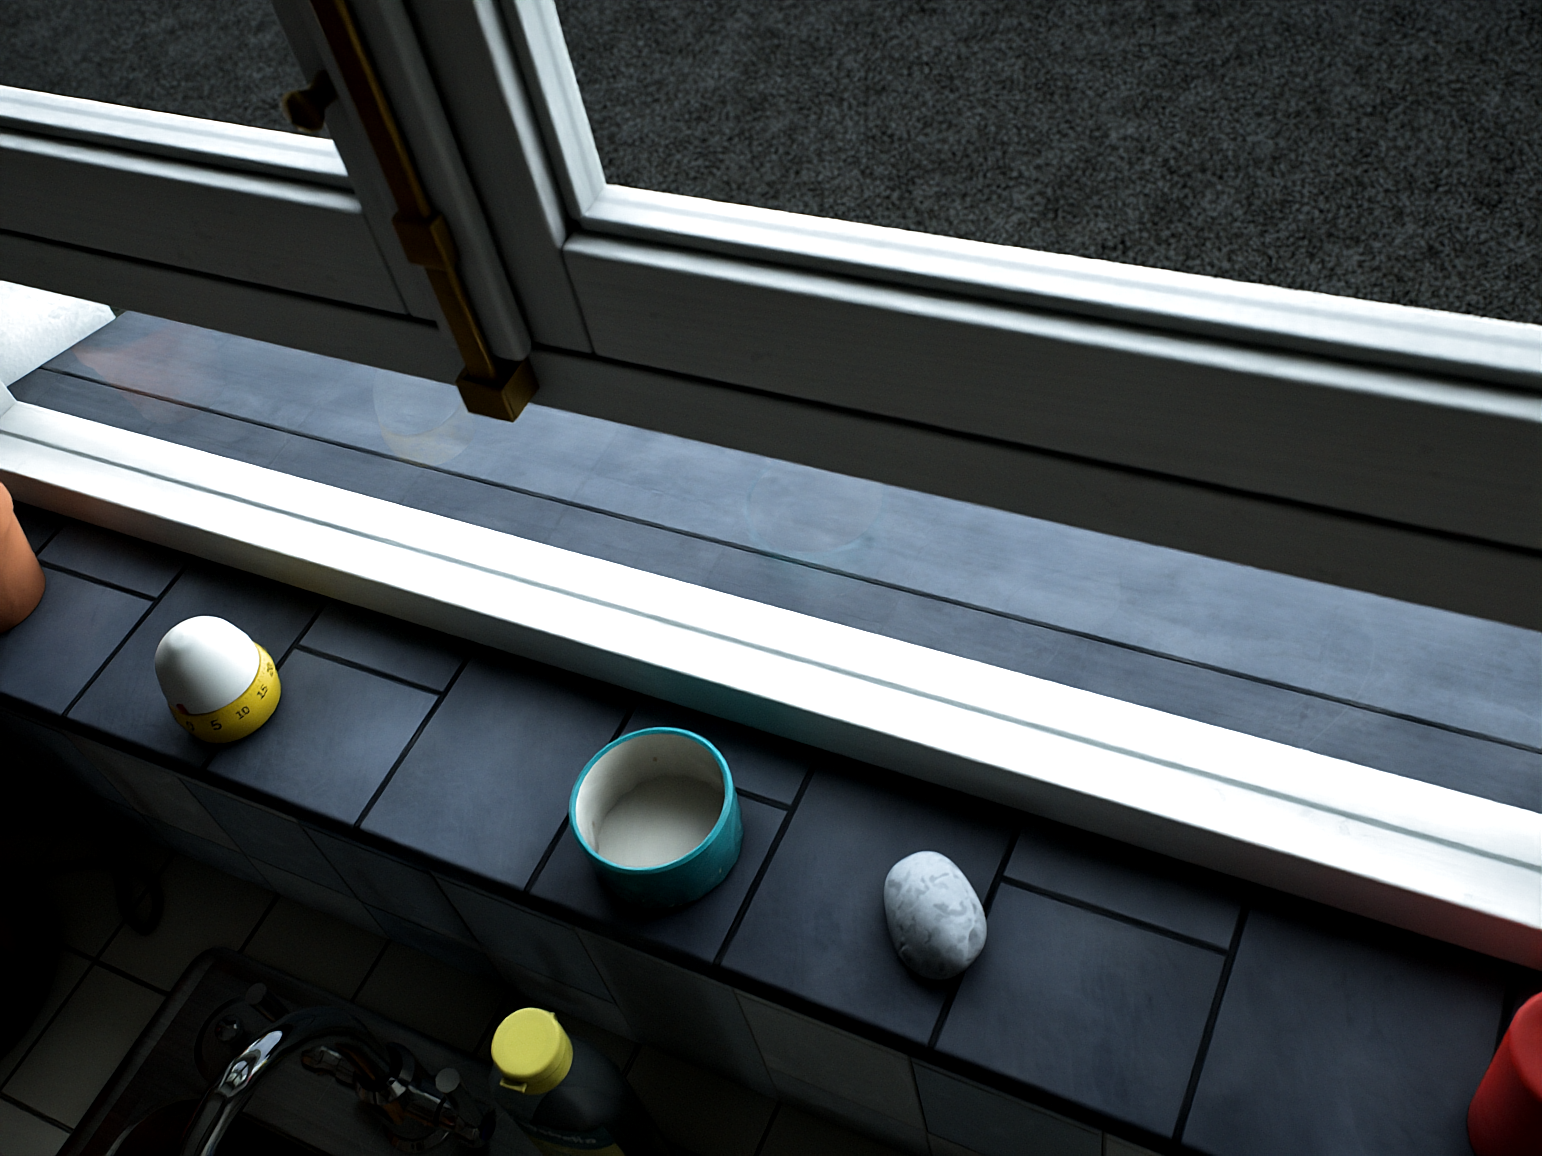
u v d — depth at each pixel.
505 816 0.874
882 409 0.613
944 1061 0.748
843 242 0.583
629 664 0.886
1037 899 0.784
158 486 1.044
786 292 0.586
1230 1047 0.720
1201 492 0.570
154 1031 1.114
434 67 0.577
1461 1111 0.686
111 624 1.027
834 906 0.802
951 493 0.635
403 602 0.958
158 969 1.151
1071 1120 0.788
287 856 1.076
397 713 0.935
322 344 0.764
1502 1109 0.630
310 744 0.933
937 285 0.565
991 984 0.760
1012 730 0.802
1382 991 0.724
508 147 0.592
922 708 0.820
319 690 0.958
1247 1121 0.699
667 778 0.864
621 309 0.638
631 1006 0.984
